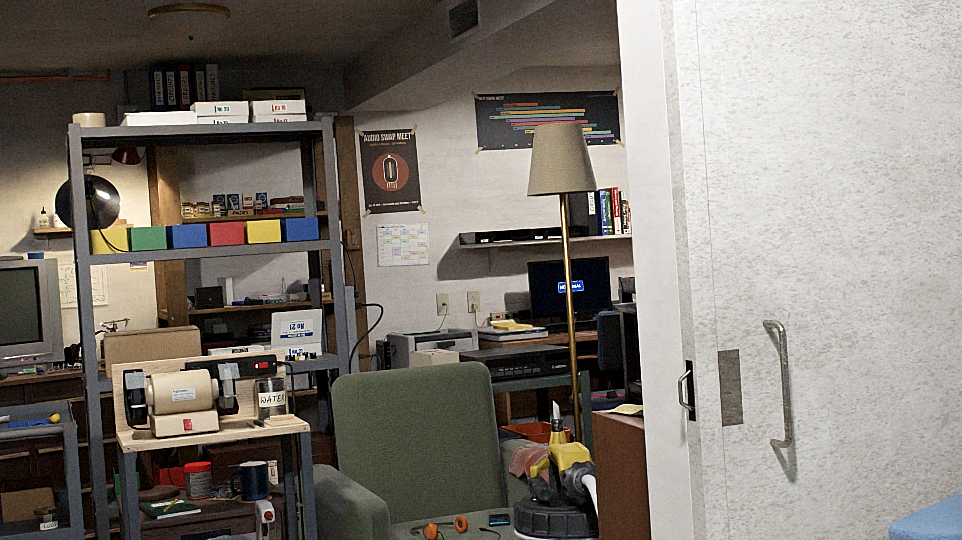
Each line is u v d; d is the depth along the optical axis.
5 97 5.477
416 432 3.648
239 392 3.135
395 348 5.887
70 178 3.859
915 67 1.686
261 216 5.399
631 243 6.595
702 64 1.565
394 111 6.126
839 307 1.638
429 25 4.709
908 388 1.678
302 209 5.492
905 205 1.678
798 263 1.615
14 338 5.055
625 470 1.931
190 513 3.174
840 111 1.641
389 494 3.589
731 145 1.580
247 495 3.262
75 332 5.577
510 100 6.348
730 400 1.576
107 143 3.898
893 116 1.672
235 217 5.359
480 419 3.724
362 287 5.540
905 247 1.678
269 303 5.528
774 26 1.605
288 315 3.913
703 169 1.565
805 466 1.617
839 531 1.635
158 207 5.674
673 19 1.552
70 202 3.830
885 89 1.668
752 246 1.590
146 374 3.053
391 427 3.625
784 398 1.560
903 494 1.673
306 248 3.780
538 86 6.407
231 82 5.838
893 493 1.667
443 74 4.968
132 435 2.939
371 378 3.637
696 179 1.561
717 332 1.570
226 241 3.812
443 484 3.650
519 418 6.355
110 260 3.572
